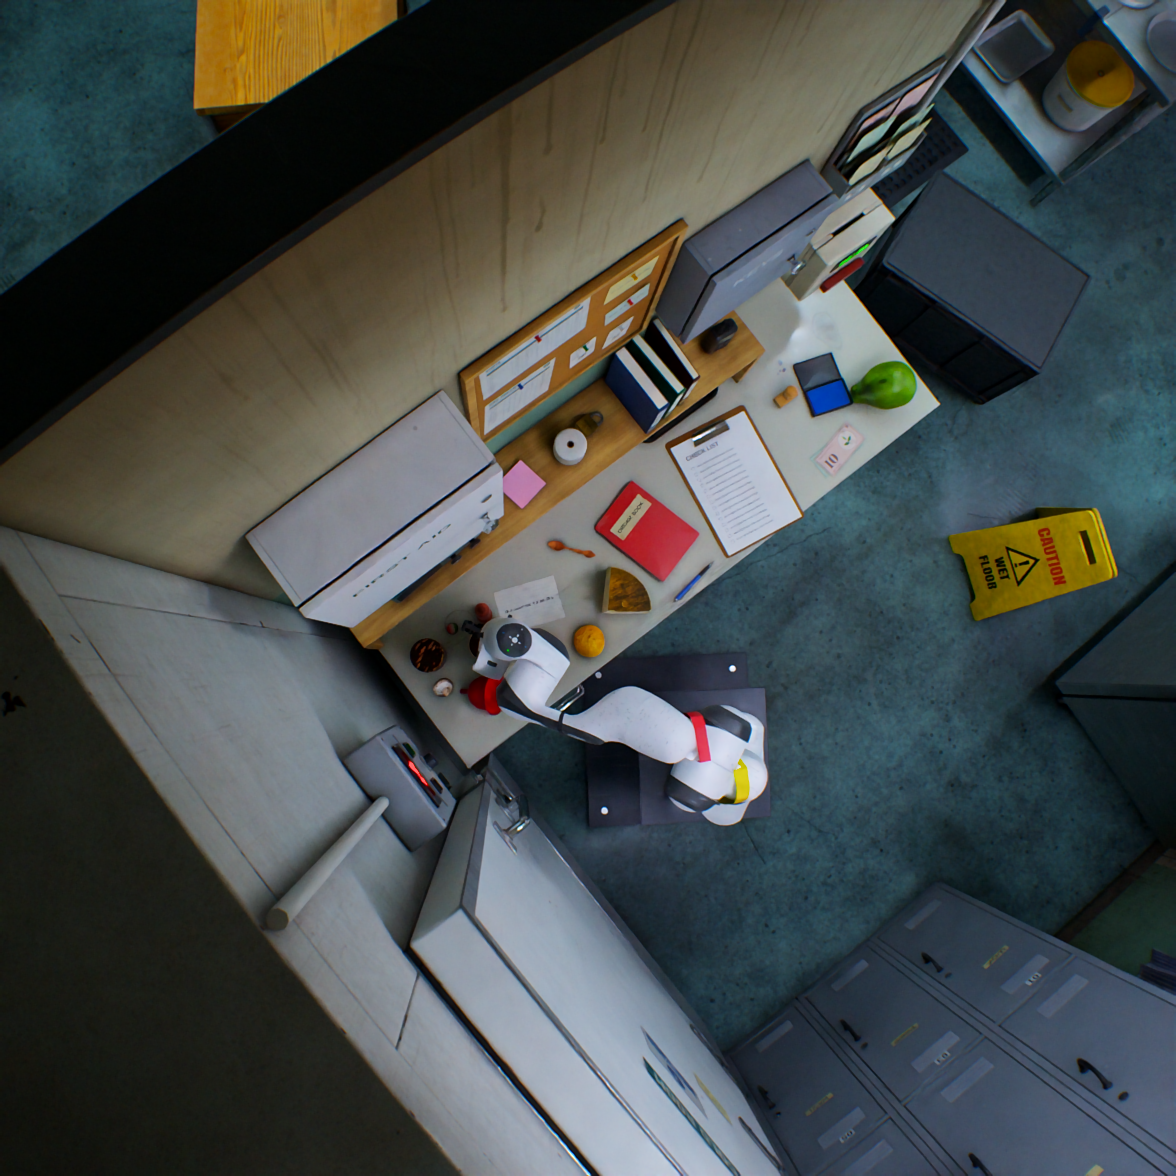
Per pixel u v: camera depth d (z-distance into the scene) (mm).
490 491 1605
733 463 2525
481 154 900
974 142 3473
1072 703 3176
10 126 3261
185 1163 800
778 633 3297
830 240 2098
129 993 808
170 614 1230
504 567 2477
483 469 1632
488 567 2474
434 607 2460
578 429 2249
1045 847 3303
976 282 2986
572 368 1934
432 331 1254
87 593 987
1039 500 3388
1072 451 3409
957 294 2978
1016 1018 2290
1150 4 2614
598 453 2257
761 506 2522
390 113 799
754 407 2544
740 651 3286
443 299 1178
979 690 3326
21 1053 798
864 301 3267
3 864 809
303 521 1482
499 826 1958
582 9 816
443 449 1502
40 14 3297
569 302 1509
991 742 3317
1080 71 3054
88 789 819
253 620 1691
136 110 3292
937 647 3327
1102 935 3082
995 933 2701
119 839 818
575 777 3225
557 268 1359
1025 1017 2268
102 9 3312
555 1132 1137
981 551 3221
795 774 3268
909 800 3285
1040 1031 2181
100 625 962
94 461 917
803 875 3247
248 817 986
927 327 3173
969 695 3323
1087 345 3443
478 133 859
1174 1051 1823
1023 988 2378
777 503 2525
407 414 1509
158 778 837
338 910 1038
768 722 3275
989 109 3488
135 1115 801
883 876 3262
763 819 3252
